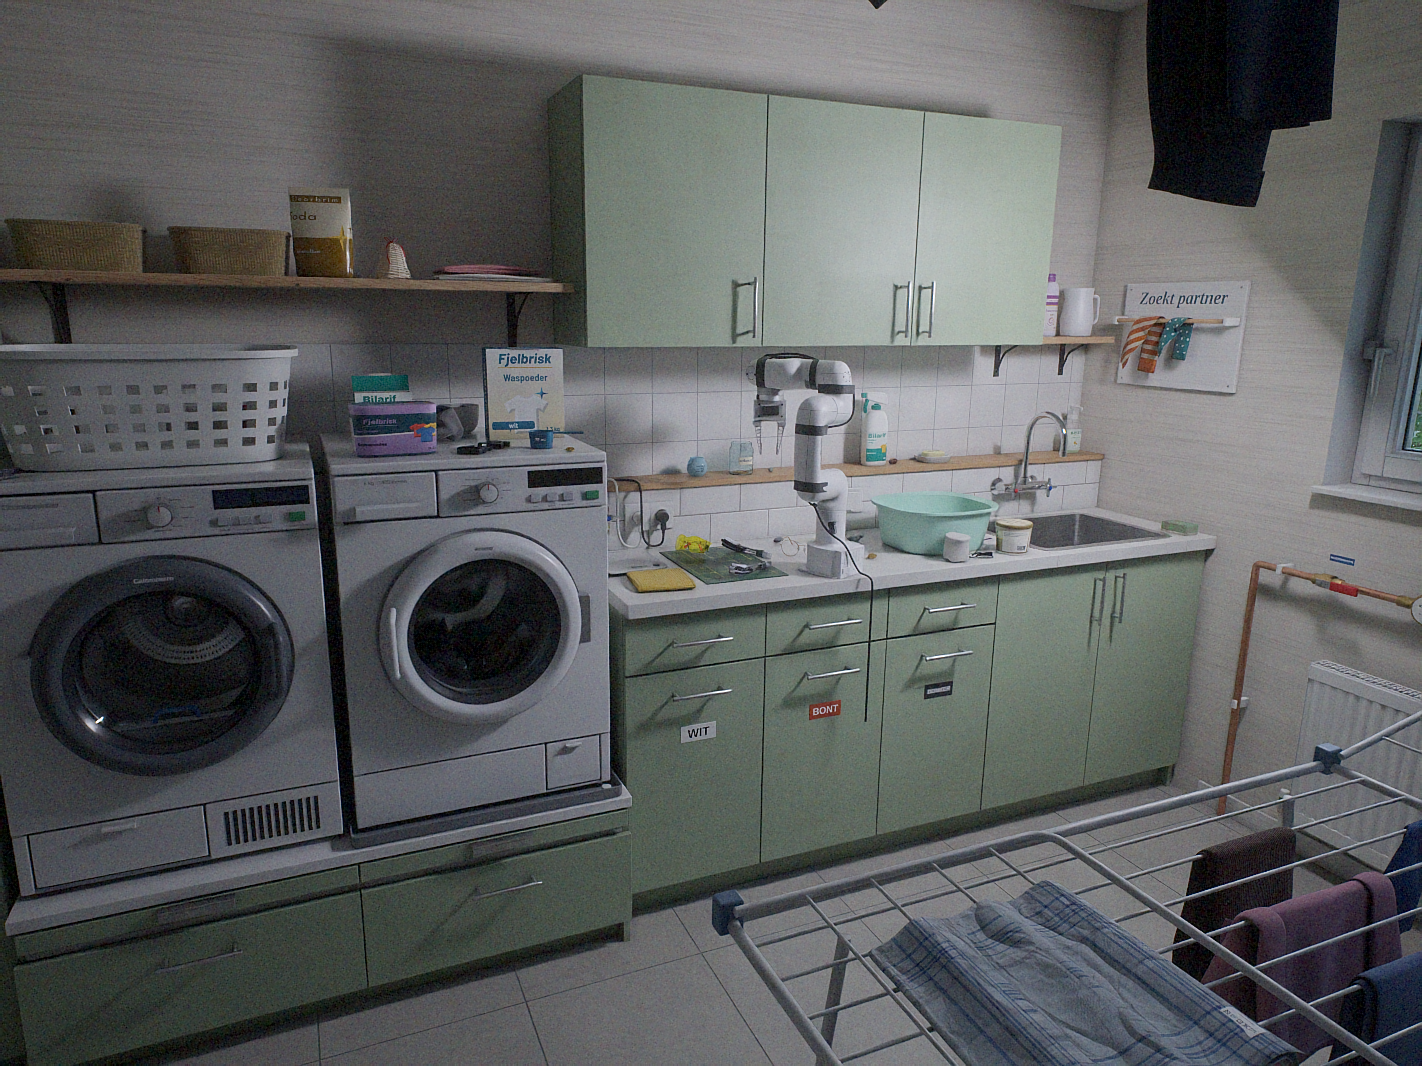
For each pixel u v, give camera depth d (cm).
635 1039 214.1
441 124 250.3
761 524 298.6
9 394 199.7
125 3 219.1
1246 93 87.8
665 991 229.1
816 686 260.6
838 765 269.4
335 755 210.6
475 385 267.4
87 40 217.7
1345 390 271.4
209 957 199.6
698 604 237.7
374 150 245.3
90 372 184.0
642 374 286.3
